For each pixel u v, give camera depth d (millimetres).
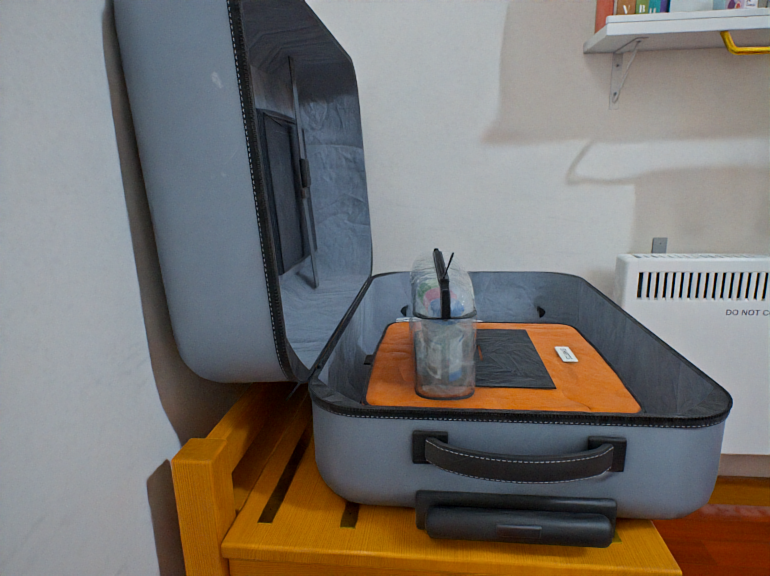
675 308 1017
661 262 998
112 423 443
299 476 582
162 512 524
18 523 344
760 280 988
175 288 462
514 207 1092
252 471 594
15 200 340
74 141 395
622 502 464
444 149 1079
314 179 1021
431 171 1092
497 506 468
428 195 1105
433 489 480
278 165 792
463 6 1010
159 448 518
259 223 435
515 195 1086
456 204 1103
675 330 1027
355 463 485
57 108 378
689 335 1027
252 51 719
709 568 1004
